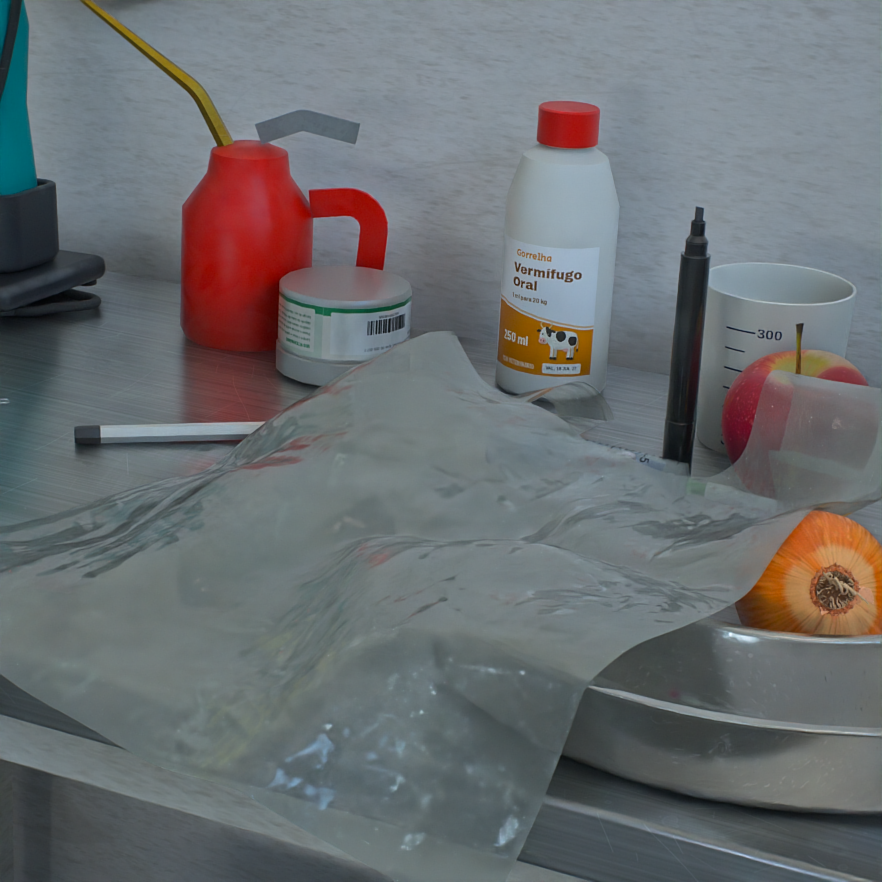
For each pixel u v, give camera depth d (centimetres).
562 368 122.5
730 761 79.7
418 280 138.0
